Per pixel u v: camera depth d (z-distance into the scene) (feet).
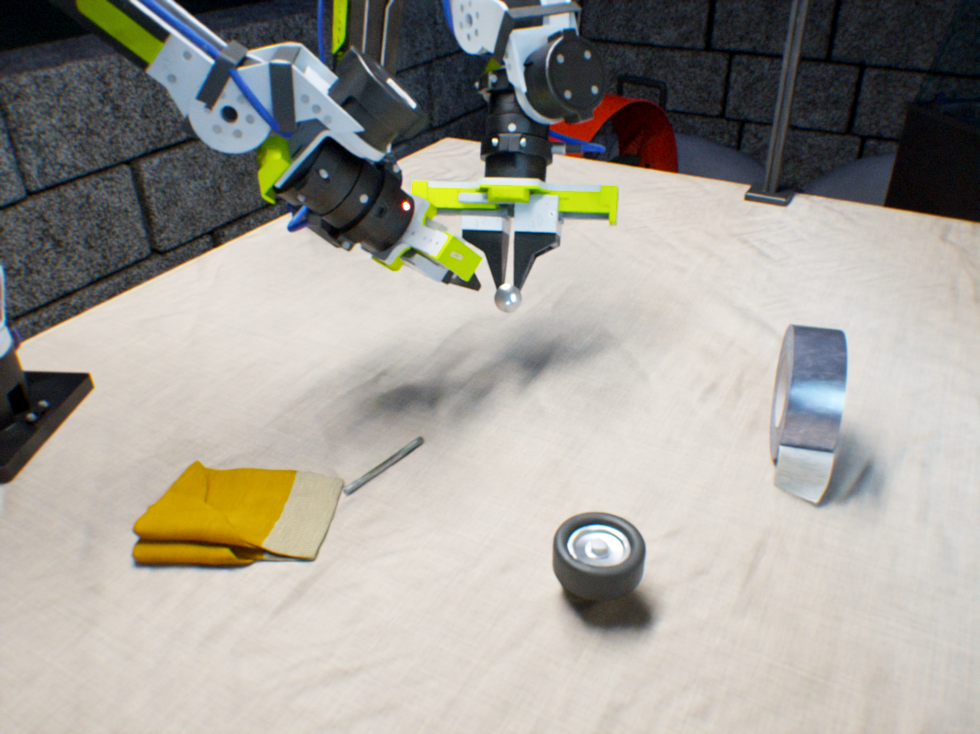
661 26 12.303
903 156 7.145
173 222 8.133
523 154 2.285
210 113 1.787
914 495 2.023
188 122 1.798
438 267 2.116
